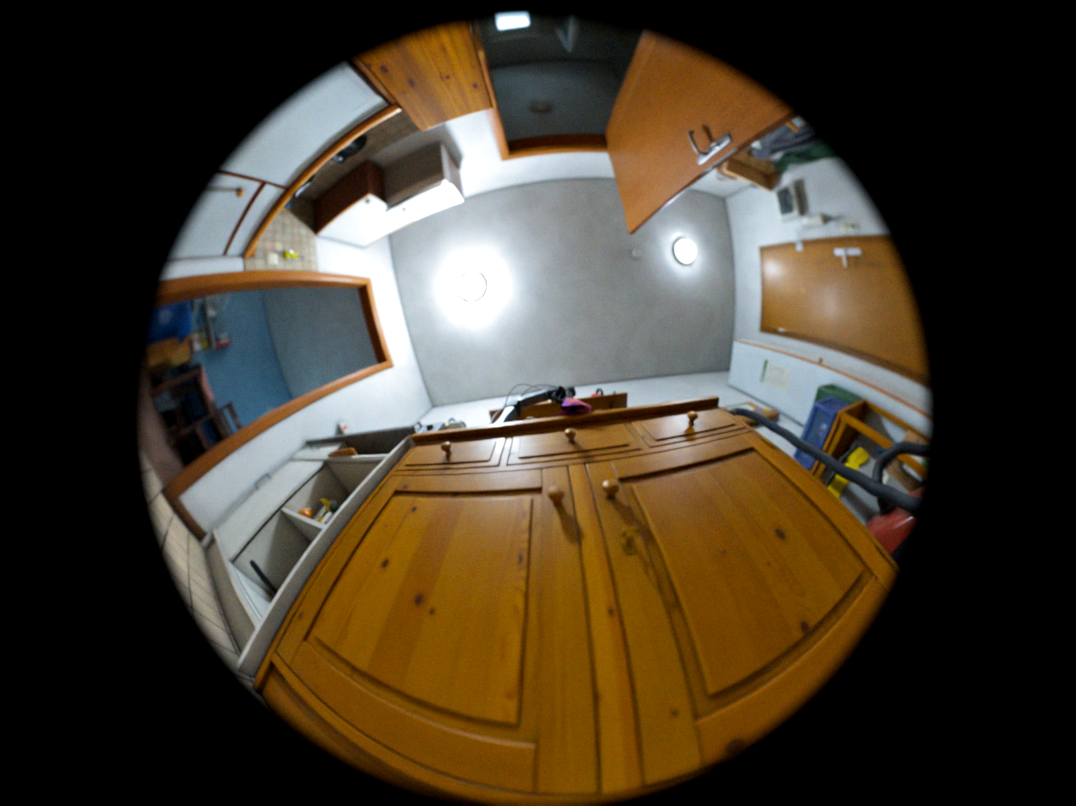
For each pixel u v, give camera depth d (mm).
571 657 135
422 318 1982
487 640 163
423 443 674
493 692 101
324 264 869
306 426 852
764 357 1115
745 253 1219
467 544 306
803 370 741
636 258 1617
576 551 270
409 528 342
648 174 638
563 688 102
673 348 2011
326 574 213
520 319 1981
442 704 78
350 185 570
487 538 315
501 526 336
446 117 251
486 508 380
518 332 2041
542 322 1987
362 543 304
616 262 1667
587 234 1561
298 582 178
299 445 784
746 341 1328
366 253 1278
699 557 204
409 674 105
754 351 1218
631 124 443
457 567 266
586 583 222
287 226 447
